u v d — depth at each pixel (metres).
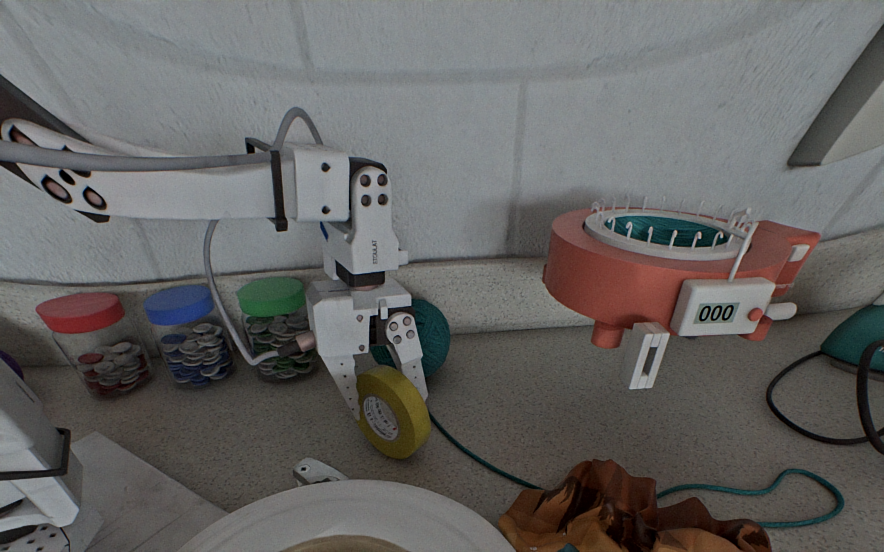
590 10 0.411
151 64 0.399
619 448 0.396
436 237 0.513
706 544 0.275
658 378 0.479
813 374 0.487
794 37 0.456
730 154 0.494
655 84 0.446
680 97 0.456
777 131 0.492
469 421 0.427
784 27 0.451
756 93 0.469
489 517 0.339
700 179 0.504
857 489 0.357
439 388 0.469
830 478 0.366
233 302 0.494
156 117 0.415
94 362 0.446
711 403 0.446
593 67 0.432
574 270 0.338
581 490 0.333
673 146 0.480
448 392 0.464
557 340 0.543
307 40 0.396
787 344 0.538
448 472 0.376
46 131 0.189
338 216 0.248
